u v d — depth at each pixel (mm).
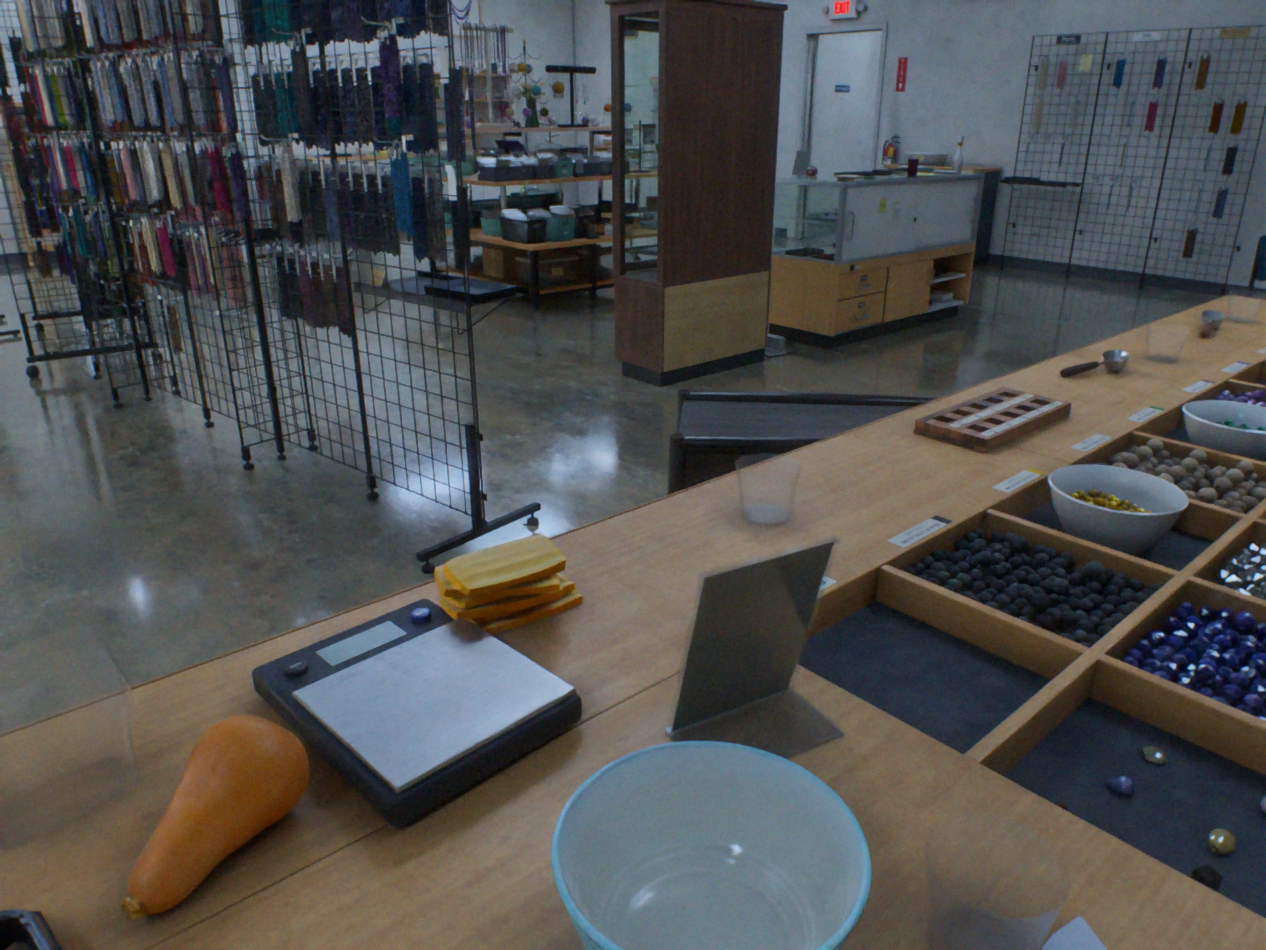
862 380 4664
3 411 4188
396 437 3844
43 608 2510
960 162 5727
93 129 3864
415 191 2617
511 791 562
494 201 7163
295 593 2596
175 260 3763
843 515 947
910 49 8305
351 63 2607
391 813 520
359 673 623
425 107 2482
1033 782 622
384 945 456
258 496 3253
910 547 878
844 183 4876
